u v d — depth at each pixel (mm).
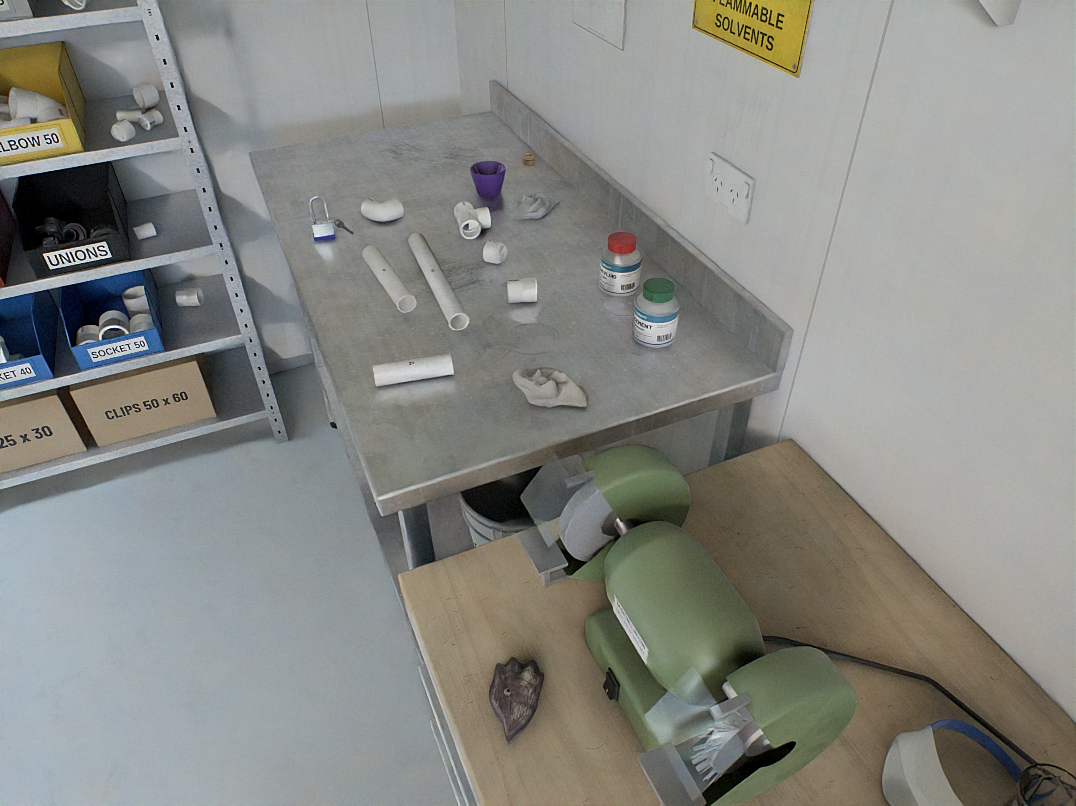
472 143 1919
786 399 1241
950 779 834
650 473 884
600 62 1501
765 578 1039
